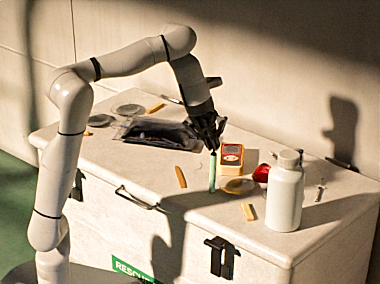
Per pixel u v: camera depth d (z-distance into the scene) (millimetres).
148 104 2686
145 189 2251
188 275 2293
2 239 3127
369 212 2223
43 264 2144
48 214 2020
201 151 2414
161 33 1942
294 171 1968
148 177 2300
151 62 1898
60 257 2151
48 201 1995
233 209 2151
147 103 2692
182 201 2191
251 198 2193
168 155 2400
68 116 1824
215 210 2150
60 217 2031
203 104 2018
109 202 2407
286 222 2030
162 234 2292
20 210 3292
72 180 1976
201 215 2135
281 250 1994
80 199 2507
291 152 1970
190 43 1910
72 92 1788
